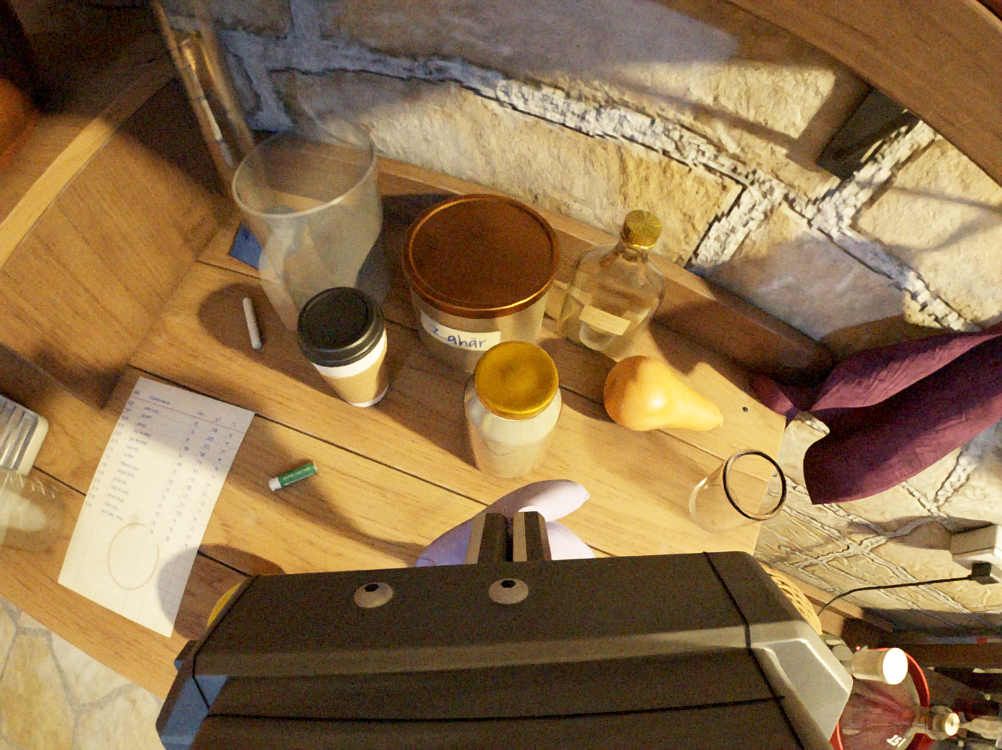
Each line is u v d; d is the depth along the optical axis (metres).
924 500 0.647
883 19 0.065
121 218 0.250
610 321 0.403
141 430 0.340
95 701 0.883
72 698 0.861
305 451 0.382
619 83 0.259
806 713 0.058
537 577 0.078
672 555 0.086
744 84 0.236
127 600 0.323
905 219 0.286
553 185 0.367
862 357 0.367
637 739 0.054
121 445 0.333
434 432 0.412
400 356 0.412
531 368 0.317
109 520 0.324
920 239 0.295
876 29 0.068
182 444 0.351
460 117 0.312
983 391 0.329
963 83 0.071
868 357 0.362
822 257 0.353
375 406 0.401
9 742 0.772
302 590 0.071
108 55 0.175
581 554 0.210
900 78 0.077
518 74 0.268
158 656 0.327
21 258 0.178
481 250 0.339
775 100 0.240
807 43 0.079
